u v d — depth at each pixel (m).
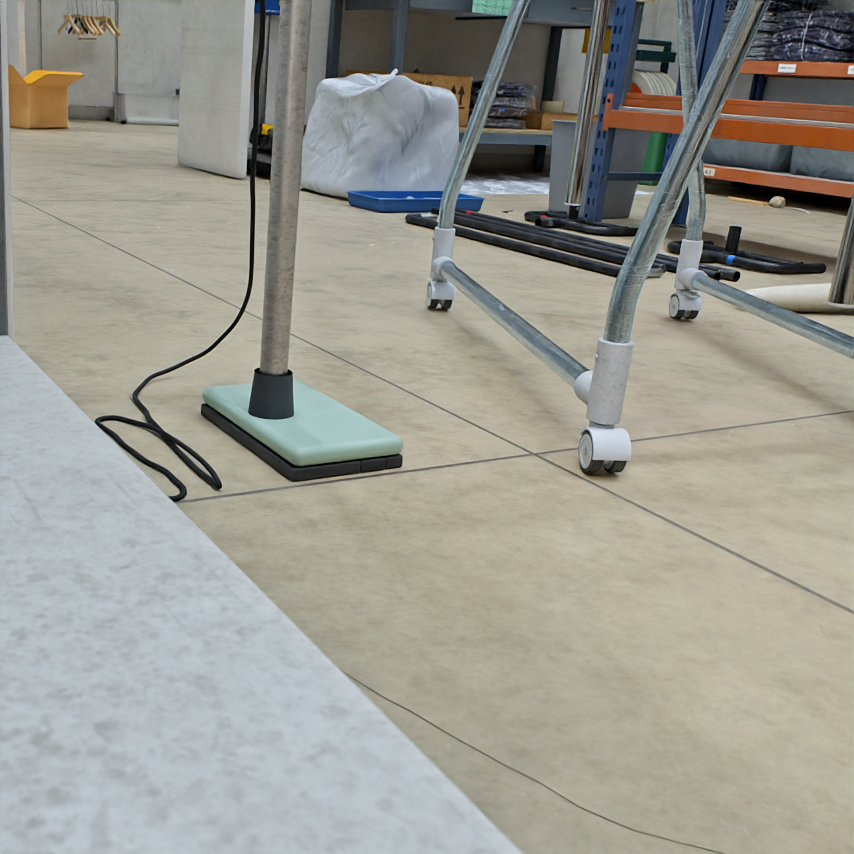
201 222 2.959
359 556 0.969
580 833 0.627
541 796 0.657
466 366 1.634
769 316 1.722
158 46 7.541
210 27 4.152
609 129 3.257
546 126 4.740
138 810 0.267
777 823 0.645
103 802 0.269
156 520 0.437
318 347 1.693
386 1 4.299
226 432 1.270
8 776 0.277
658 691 0.780
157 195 3.499
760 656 0.837
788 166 4.533
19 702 0.309
